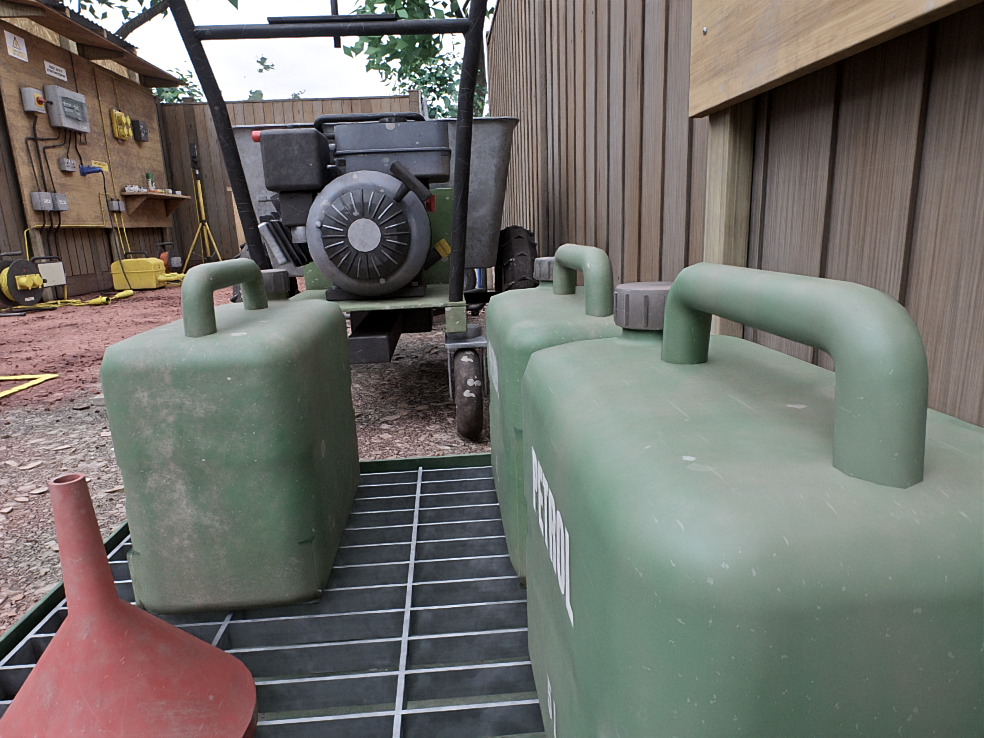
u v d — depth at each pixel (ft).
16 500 3.319
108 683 1.042
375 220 3.669
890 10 1.250
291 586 1.560
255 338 1.455
